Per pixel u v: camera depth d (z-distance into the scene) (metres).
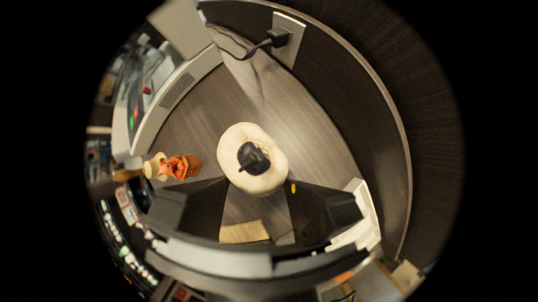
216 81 0.186
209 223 0.061
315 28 0.065
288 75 0.193
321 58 0.108
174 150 0.194
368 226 0.235
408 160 0.081
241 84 0.191
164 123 0.185
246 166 0.089
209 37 0.090
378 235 0.218
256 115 0.198
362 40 0.053
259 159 0.092
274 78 0.193
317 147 0.209
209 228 0.060
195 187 0.056
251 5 0.056
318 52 0.102
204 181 0.078
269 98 0.197
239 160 0.094
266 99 0.196
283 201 0.215
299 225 0.080
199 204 0.052
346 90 0.121
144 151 0.162
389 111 0.077
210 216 0.065
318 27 0.062
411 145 0.084
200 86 0.185
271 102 0.197
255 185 0.103
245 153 0.091
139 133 0.117
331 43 0.073
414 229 0.084
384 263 1.064
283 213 0.217
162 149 0.191
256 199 0.212
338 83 0.123
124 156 0.399
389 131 0.093
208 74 0.183
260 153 0.093
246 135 0.113
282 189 0.212
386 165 0.128
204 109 0.191
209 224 0.061
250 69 0.188
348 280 1.454
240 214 0.213
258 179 0.104
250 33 0.147
